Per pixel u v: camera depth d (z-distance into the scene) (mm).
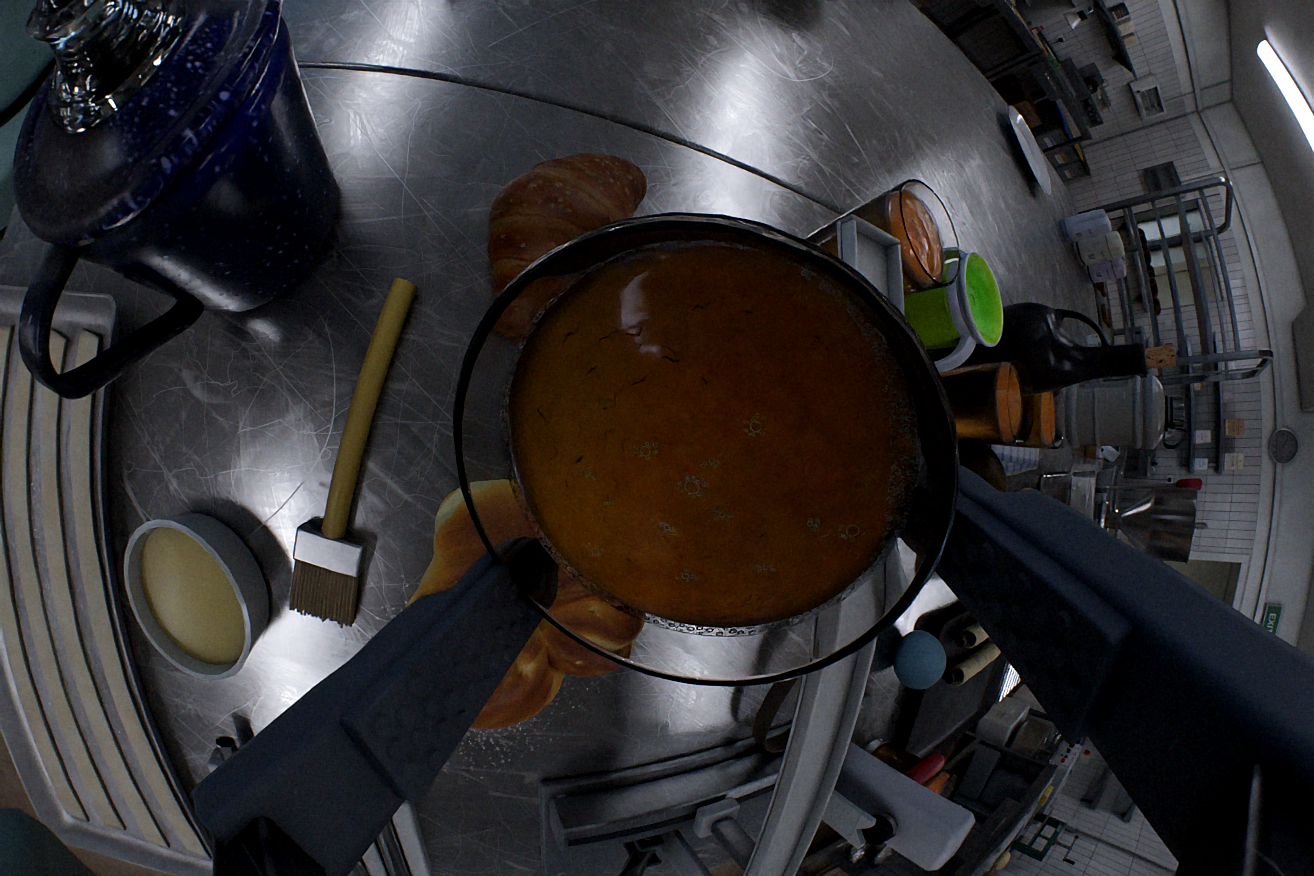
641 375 68
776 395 62
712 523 72
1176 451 1904
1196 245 2984
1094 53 1554
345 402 204
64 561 91
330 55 193
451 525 195
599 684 251
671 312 64
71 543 99
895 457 59
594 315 68
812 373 60
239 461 175
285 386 189
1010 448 493
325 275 200
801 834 170
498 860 204
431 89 224
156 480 147
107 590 111
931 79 514
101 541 115
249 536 174
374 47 206
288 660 174
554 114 259
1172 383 886
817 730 172
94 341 119
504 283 215
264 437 183
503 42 244
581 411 74
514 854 210
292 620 179
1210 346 573
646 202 283
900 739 390
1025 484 538
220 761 122
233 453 173
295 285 192
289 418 190
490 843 205
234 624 147
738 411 65
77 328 112
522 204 204
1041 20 1398
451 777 204
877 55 444
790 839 166
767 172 331
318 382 198
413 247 222
